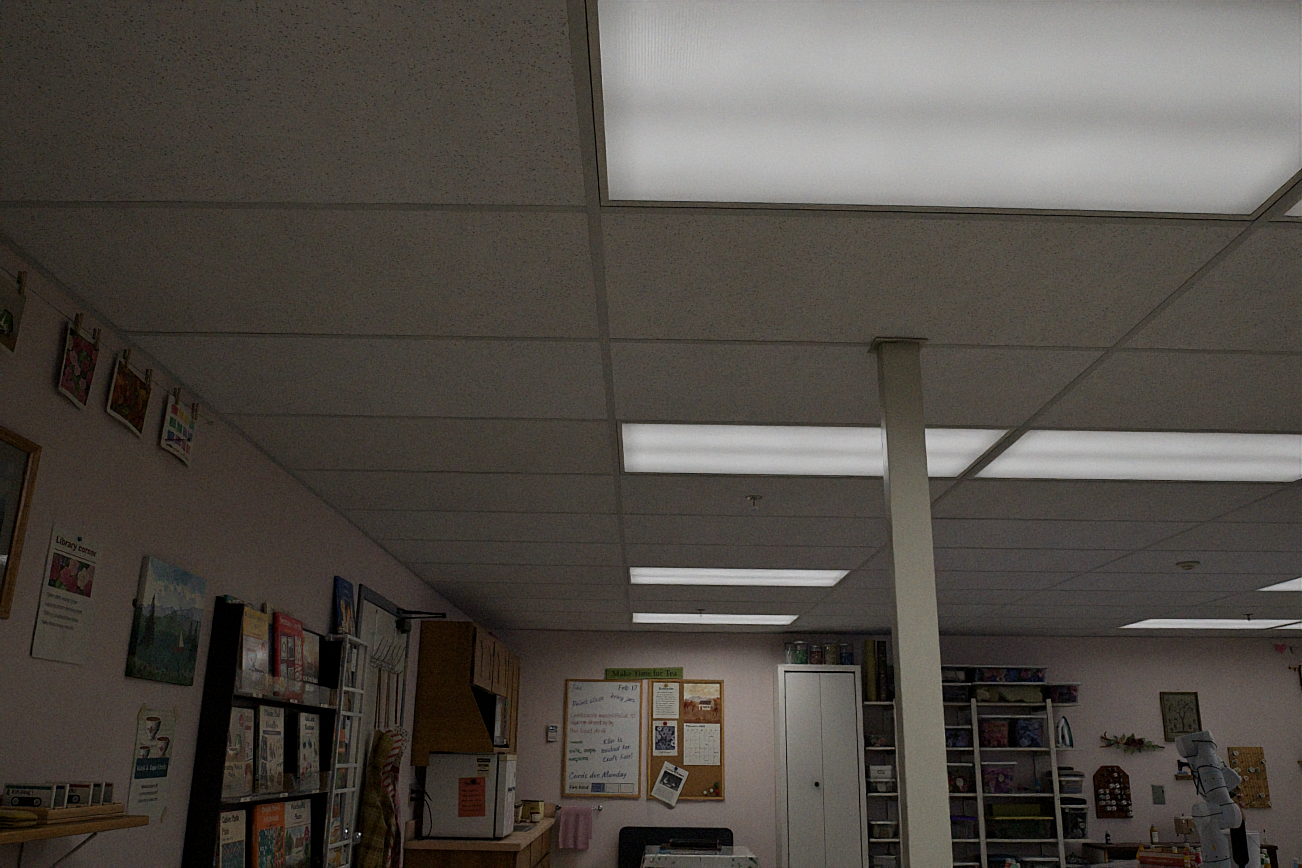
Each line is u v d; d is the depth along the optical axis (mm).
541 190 1774
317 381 2711
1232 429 2993
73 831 1892
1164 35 1365
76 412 2247
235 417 3019
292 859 3528
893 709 7701
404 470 3564
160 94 1518
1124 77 1453
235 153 1670
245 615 3138
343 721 4245
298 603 3744
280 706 3526
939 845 2052
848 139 1618
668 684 7997
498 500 3966
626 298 2194
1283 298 2133
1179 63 1420
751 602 6516
